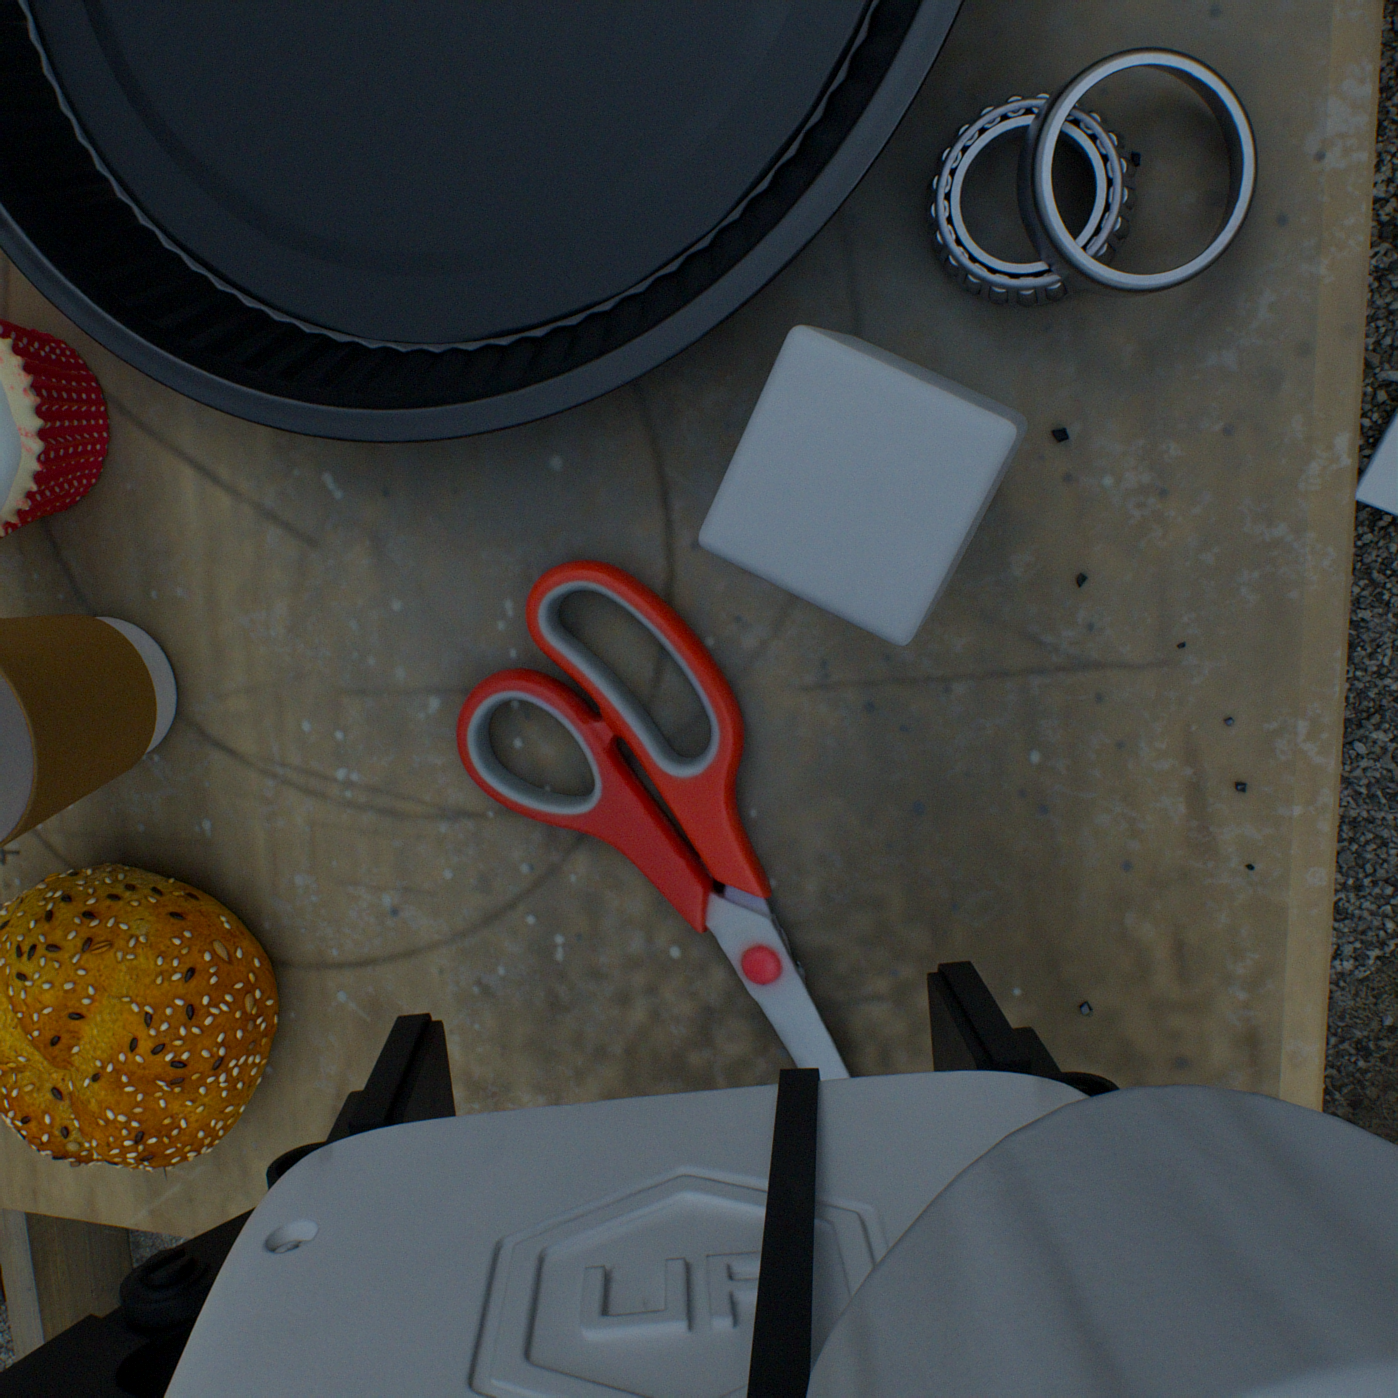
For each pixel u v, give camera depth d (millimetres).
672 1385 112
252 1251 141
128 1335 163
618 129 339
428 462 375
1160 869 339
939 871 356
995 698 343
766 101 328
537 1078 405
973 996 209
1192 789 333
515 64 343
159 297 370
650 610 352
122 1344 161
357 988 417
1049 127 287
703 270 326
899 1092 156
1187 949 341
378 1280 131
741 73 328
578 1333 120
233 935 405
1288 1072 340
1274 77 298
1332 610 316
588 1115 158
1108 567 328
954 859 354
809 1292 114
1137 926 344
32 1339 1376
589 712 368
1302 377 308
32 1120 402
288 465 388
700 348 347
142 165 381
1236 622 322
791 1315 110
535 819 376
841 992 371
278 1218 146
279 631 400
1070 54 308
